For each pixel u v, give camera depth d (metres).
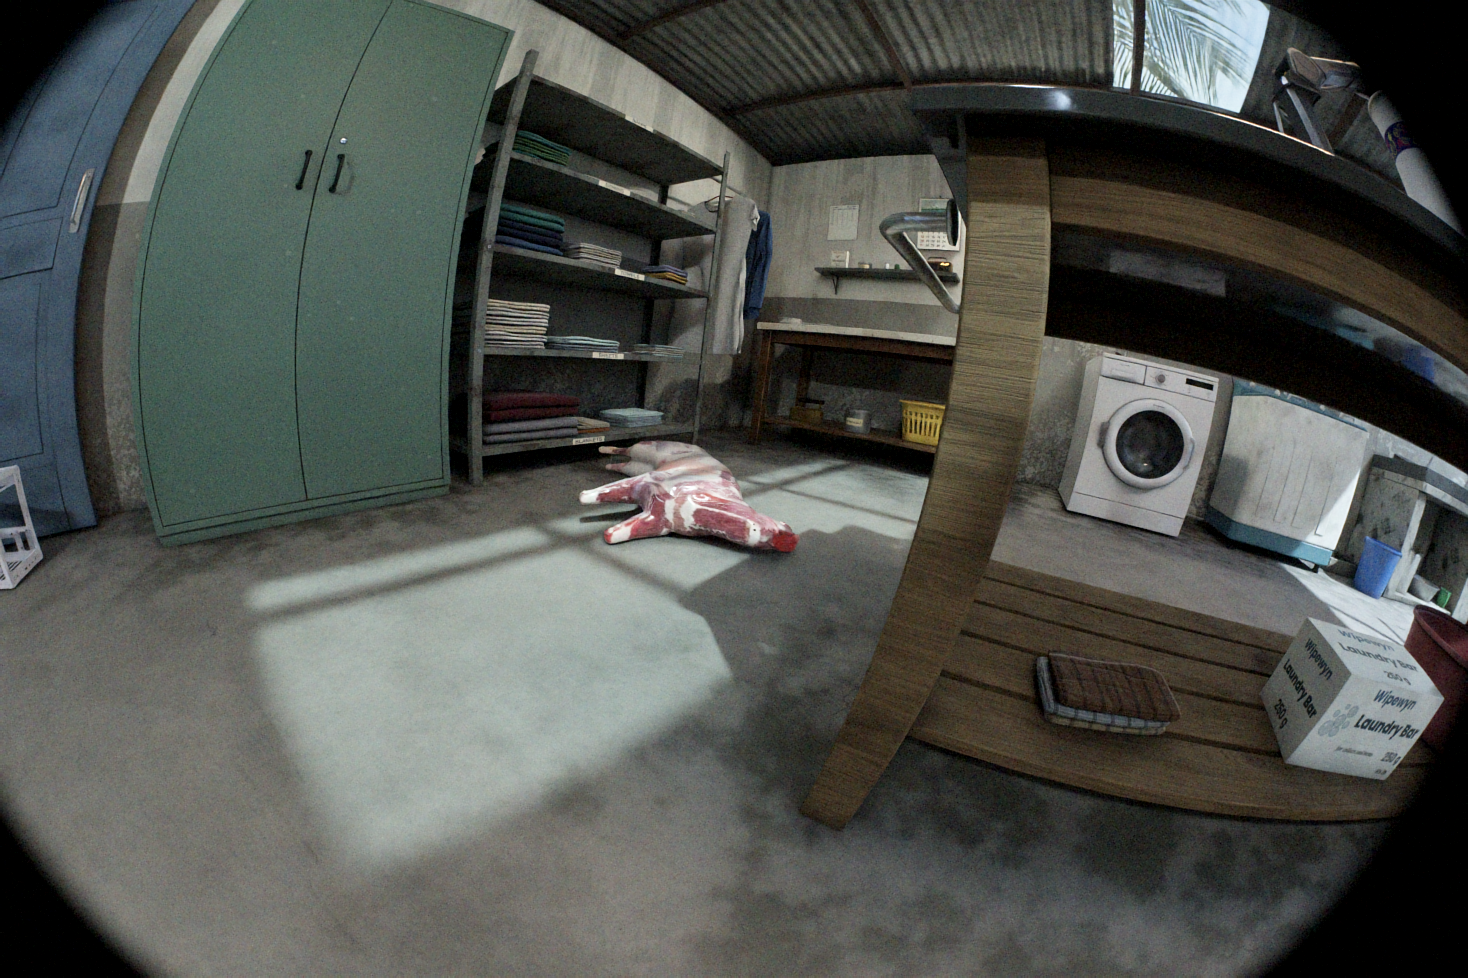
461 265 1.457
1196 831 0.217
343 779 0.335
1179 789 0.183
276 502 0.907
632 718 0.546
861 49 1.451
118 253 0.517
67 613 0.301
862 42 1.390
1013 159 0.201
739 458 2.282
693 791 0.429
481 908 0.233
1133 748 0.251
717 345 2.378
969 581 0.276
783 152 2.788
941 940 0.207
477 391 1.371
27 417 0.339
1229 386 1.499
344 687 0.483
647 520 1.148
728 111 2.263
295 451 0.928
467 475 1.571
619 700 0.579
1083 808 0.337
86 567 0.444
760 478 1.915
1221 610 0.790
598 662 0.660
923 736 0.327
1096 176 0.179
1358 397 0.238
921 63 1.437
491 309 1.409
